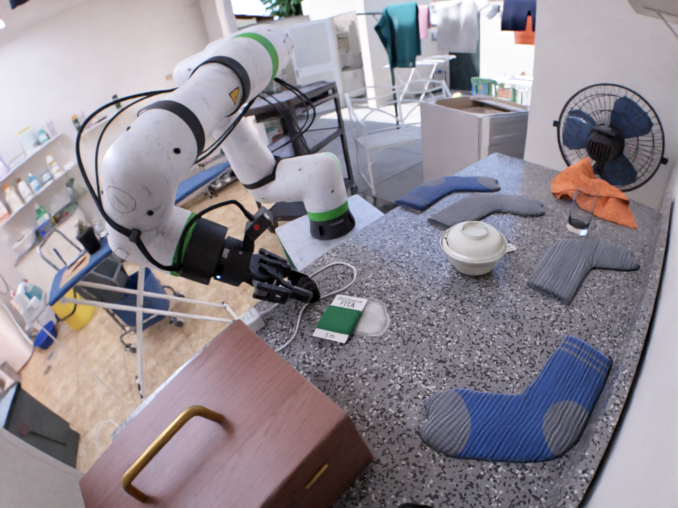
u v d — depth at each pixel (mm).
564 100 1032
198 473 226
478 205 693
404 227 671
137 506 200
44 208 1659
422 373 435
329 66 5090
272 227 2378
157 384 1528
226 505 209
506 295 518
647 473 173
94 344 1811
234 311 1860
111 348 1760
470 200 711
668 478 141
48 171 1573
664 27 549
